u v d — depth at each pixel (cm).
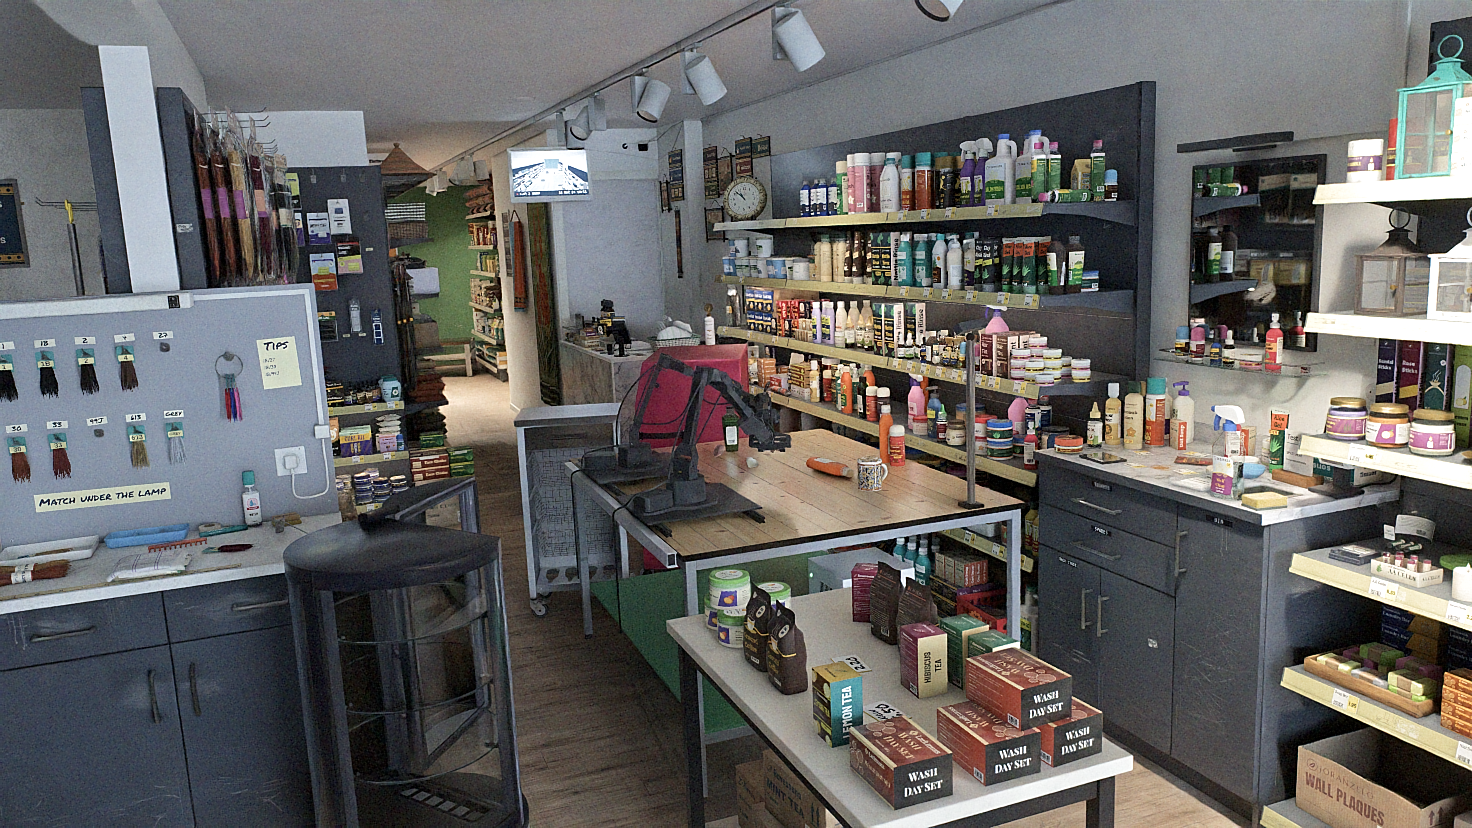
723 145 720.8
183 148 305.0
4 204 558.0
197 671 277.5
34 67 437.4
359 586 216.0
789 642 209.9
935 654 207.2
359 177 625.0
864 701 207.4
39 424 296.1
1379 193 234.7
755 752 340.9
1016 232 416.4
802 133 607.0
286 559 226.4
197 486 313.2
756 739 349.7
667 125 784.7
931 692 208.2
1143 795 305.6
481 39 420.3
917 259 426.5
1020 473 364.7
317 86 523.3
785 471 393.3
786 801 228.8
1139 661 314.5
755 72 542.5
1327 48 296.1
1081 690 341.1
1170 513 296.7
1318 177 300.9
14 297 566.2
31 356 293.1
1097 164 350.7
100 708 270.2
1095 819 185.0
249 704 283.4
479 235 1328.1
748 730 313.3
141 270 303.4
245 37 395.5
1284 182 311.2
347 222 622.3
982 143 384.7
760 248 564.8
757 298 580.5
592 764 338.0
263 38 398.8
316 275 615.1
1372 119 285.9
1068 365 367.6
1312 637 279.0
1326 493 278.4
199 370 309.0
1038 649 360.1
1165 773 317.0
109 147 298.3
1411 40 273.8
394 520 254.4
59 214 568.3
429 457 672.4
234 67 458.7
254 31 385.4
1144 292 360.2
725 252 737.9
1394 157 248.6
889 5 390.0
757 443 373.7
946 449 407.0
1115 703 326.4
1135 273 359.0
